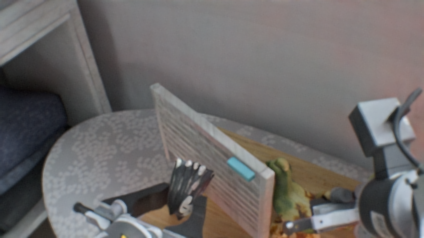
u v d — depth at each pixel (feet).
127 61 2.634
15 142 2.261
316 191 1.837
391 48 1.533
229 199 1.678
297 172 1.927
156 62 2.466
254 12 1.806
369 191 1.016
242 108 2.303
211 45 2.104
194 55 2.230
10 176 2.300
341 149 2.071
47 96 2.561
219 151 1.510
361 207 1.029
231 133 2.151
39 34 2.002
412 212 0.842
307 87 1.927
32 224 2.444
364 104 1.026
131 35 2.425
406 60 1.527
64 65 2.487
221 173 1.601
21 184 2.460
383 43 1.540
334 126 1.993
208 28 2.034
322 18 1.628
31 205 2.403
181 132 1.721
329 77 1.811
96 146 2.160
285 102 2.079
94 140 2.194
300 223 1.057
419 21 1.390
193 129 1.603
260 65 2.005
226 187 1.653
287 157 2.000
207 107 2.481
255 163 1.367
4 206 2.332
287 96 2.042
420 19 1.383
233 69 2.133
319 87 1.884
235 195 1.621
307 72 1.866
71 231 1.774
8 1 1.834
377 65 1.622
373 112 1.016
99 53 2.762
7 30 1.823
